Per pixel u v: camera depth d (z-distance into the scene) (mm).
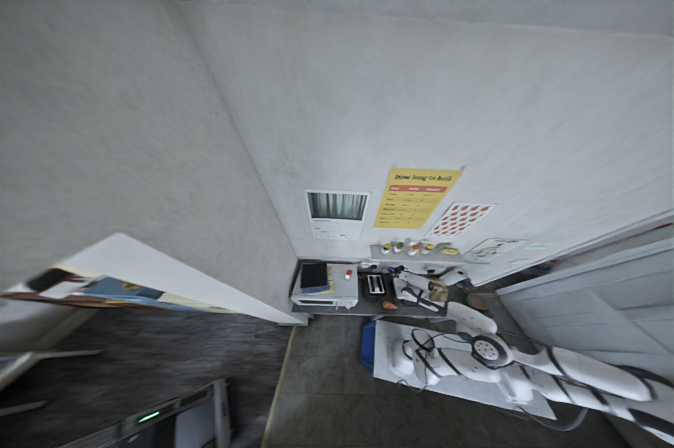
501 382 896
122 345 1522
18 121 153
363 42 319
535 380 701
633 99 385
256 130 460
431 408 1287
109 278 1129
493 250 1015
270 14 294
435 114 418
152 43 251
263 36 316
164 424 811
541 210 712
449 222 794
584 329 1358
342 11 286
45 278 1250
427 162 532
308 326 1731
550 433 1212
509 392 858
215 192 392
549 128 440
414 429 1197
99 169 206
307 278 1021
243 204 504
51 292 1233
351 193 648
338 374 1427
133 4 227
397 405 1292
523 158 513
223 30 311
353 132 459
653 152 489
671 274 1021
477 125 438
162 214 280
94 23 194
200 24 305
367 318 1827
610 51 323
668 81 357
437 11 271
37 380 1311
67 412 1185
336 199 678
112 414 1188
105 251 283
